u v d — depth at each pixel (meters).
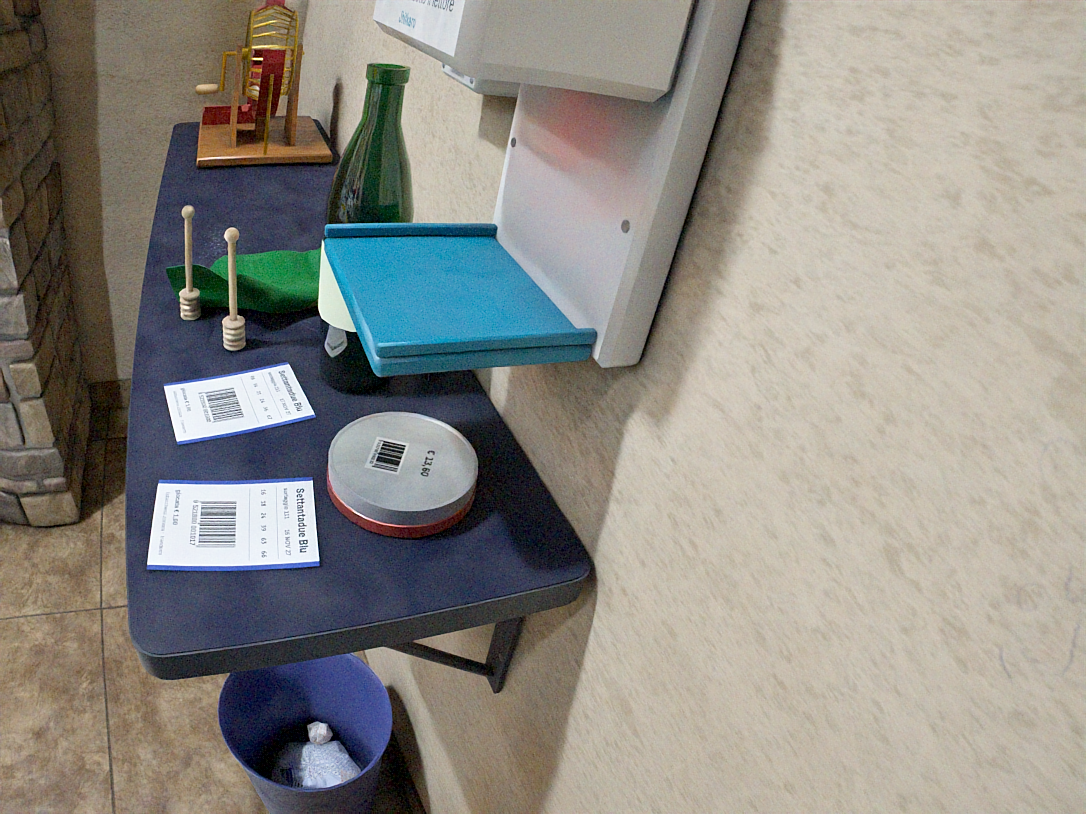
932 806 0.219
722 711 0.343
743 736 0.328
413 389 0.564
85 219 1.461
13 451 1.246
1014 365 0.190
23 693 1.056
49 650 1.151
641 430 0.390
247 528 0.405
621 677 0.434
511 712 0.619
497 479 0.496
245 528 0.405
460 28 0.232
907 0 0.199
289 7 1.389
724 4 0.259
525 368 0.515
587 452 0.447
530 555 0.442
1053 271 0.172
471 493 0.454
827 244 0.258
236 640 0.339
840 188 0.247
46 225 1.256
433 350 0.326
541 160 0.400
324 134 1.146
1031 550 0.187
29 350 1.138
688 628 0.366
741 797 0.329
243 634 0.343
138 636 0.320
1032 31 0.163
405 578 0.405
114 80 1.293
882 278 0.236
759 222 0.290
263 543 0.398
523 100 0.412
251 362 0.547
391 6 0.310
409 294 0.373
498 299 0.389
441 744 0.870
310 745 1.107
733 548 0.329
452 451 0.473
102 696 1.117
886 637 0.245
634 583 0.411
